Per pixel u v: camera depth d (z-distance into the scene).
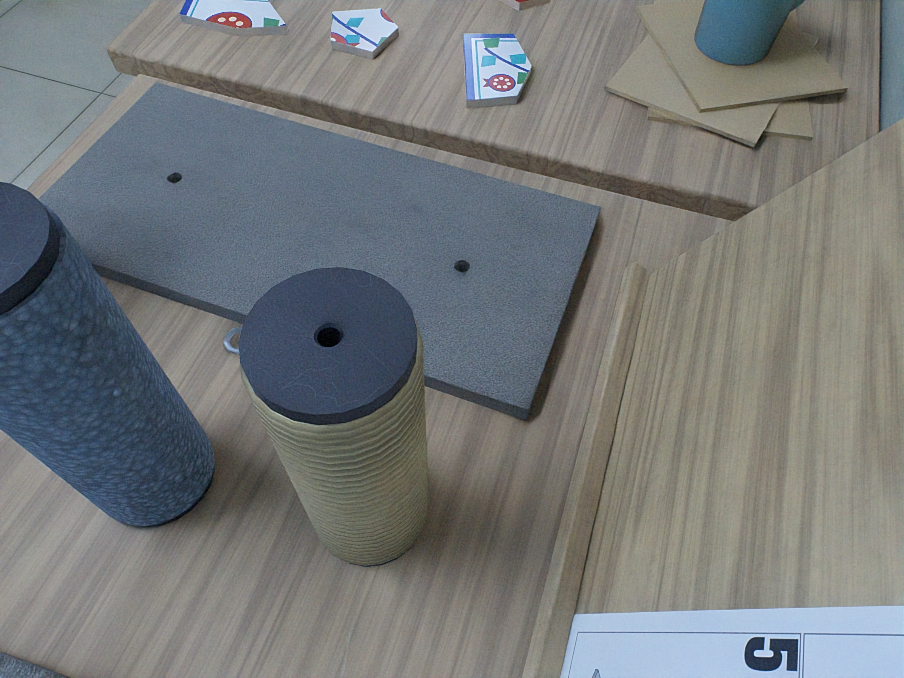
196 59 0.638
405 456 0.283
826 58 0.657
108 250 0.490
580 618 0.357
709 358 0.380
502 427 0.435
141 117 0.569
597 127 0.598
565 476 0.418
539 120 0.601
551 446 0.429
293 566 0.385
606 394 0.431
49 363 0.257
